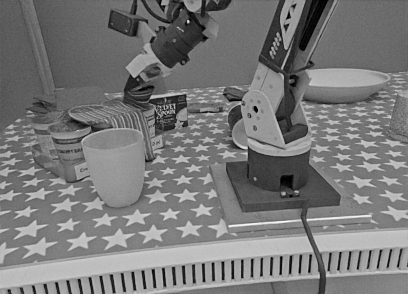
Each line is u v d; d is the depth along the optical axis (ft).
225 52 4.069
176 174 2.057
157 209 1.708
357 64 4.303
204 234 1.507
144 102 2.230
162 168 2.142
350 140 2.444
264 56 1.487
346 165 2.084
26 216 1.716
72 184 1.999
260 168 1.639
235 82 4.228
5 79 3.088
